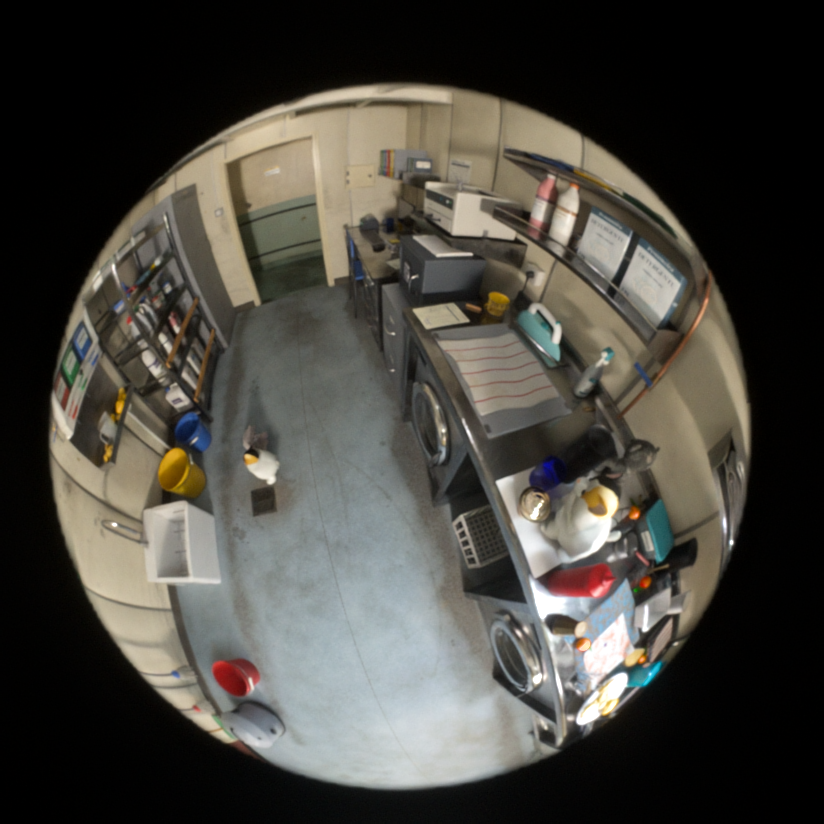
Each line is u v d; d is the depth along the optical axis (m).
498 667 1.085
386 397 1.986
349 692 1.005
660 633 0.352
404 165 1.316
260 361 2.174
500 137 0.596
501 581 1.177
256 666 1.019
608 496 0.435
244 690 0.818
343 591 1.331
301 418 1.881
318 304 2.602
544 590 0.560
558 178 0.542
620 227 0.363
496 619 0.932
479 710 0.921
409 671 1.097
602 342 0.785
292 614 1.236
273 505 1.563
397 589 1.349
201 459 1.686
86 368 0.578
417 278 1.200
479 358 0.933
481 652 1.147
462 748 0.721
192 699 0.521
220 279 2.075
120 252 0.517
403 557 1.442
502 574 1.380
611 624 0.473
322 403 1.949
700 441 0.416
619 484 0.647
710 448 0.368
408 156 1.238
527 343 1.012
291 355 2.204
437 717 0.912
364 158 1.507
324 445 1.780
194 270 1.480
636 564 0.561
